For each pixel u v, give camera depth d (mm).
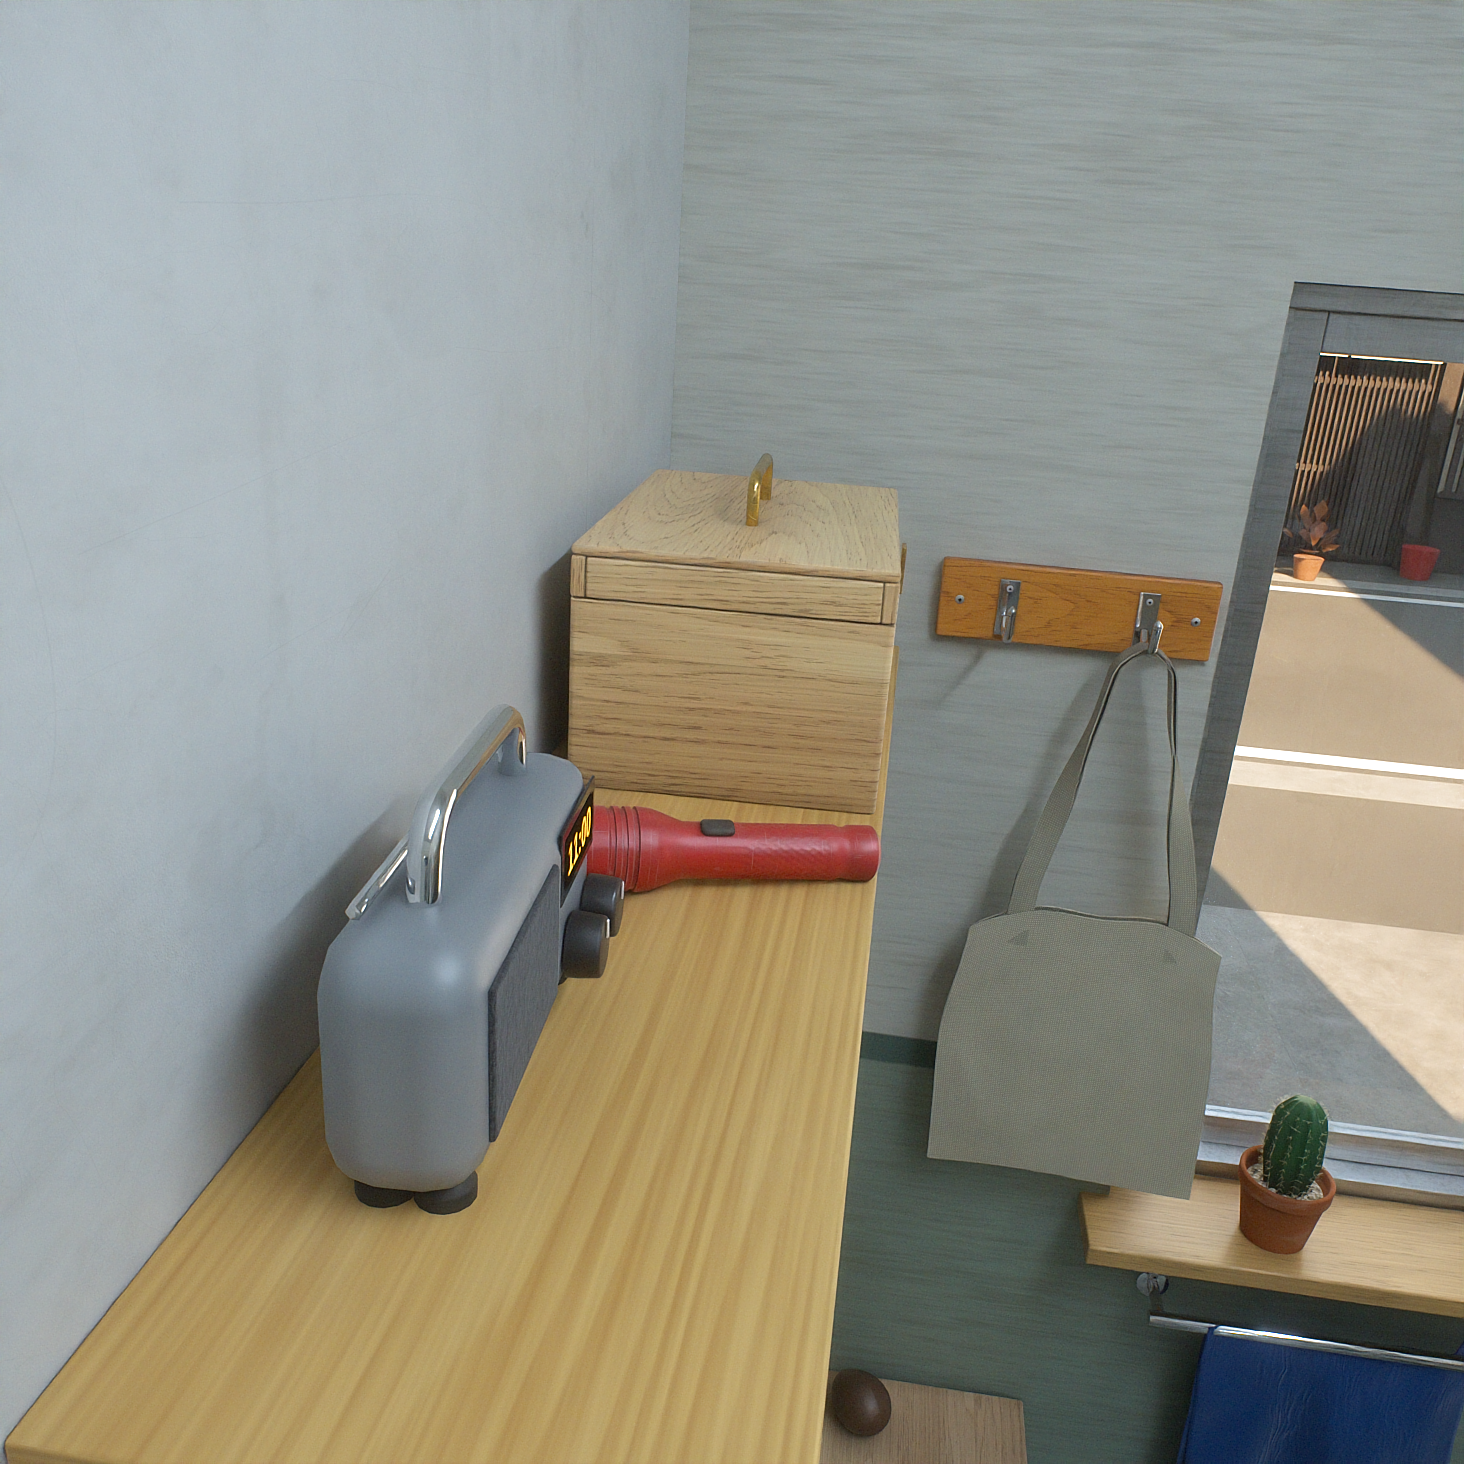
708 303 1116
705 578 753
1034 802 1234
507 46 632
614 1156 482
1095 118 1029
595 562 756
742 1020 573
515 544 734
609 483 944
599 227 839
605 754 797
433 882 428
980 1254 1423
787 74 1047
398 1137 419
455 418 617
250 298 420
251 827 460
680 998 586
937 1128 1311
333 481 495
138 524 372
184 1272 415
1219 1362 1359
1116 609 1147
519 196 674
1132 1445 1487
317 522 485
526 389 722
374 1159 423
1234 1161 1412
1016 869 1260
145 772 390
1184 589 1133
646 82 922
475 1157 434
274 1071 500
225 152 396
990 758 1224
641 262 968
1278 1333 1337
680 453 1164
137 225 357
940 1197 1404
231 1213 441
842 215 1078
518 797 520
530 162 686
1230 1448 1382
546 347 751
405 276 541
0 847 329
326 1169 464
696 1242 443
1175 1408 1461
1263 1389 1361
